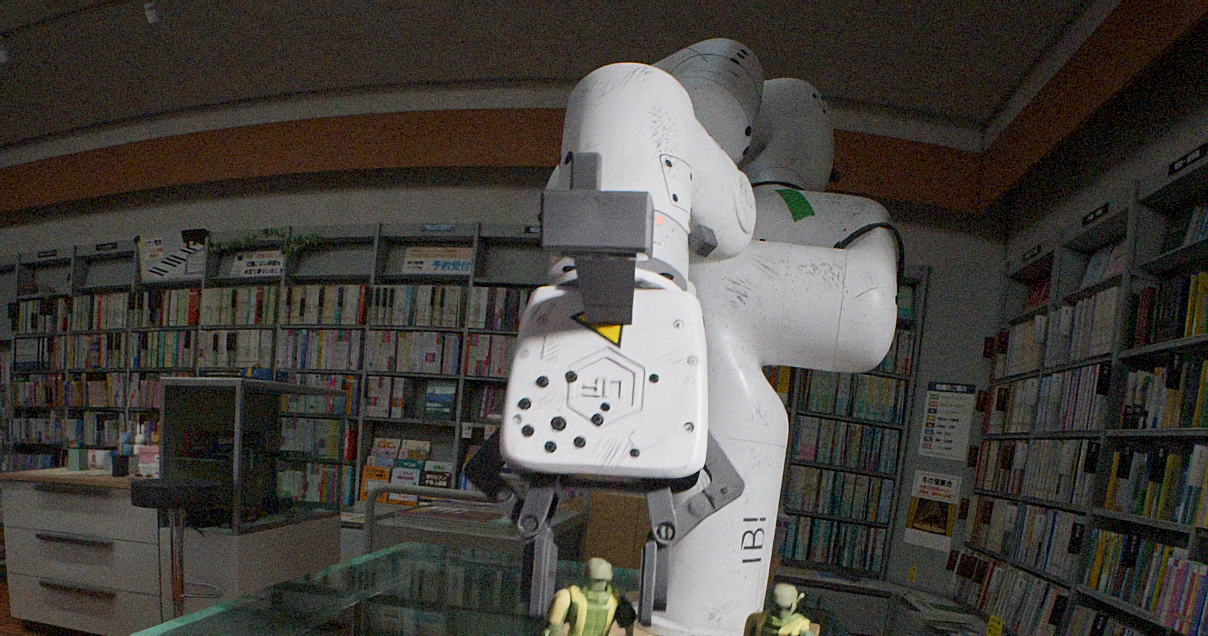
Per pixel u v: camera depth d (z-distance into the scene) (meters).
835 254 0.483
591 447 0.339
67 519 2.894
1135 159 2.775
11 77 3.835
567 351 0.342
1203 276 2.088
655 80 0.336
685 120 0.349
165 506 2.375
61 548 2.938
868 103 4.123
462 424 5.230
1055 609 2.983
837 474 4.898
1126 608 2.513
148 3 3.081
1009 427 3.822
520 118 4.482
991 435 4.161
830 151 0.633
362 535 5.171
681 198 0.348
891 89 3.880
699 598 0.555
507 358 5.036
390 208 5.106
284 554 3.137
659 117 0.336
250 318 5.232
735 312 0.500
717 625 0.559
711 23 3.476
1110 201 2.714
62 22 3.257
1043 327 3.377
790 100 0.604
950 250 4.596
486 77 4.404
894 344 4.613
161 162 4.893
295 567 3.250
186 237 5.149
